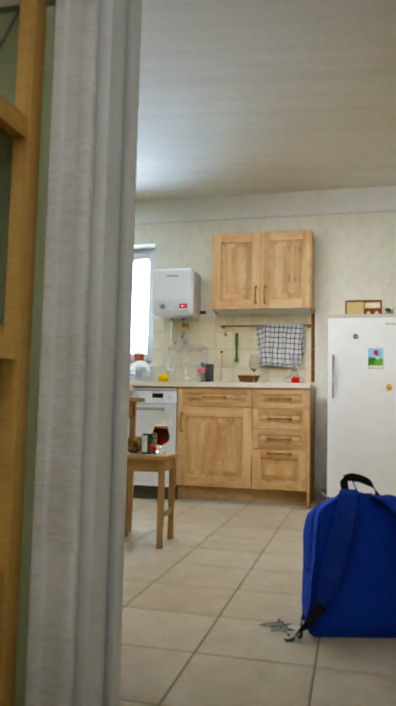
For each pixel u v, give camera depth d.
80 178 0.992
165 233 5.610
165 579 2.547
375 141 4.349
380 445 4.438
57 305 0.985
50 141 1.007
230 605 2.223
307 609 1.951
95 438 0.964
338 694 1.534
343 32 3.119
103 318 0.986
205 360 5.415
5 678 0.929
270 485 4.614
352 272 5.185
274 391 4.669
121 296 1.044
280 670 1.670
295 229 5.332
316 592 1.934
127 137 1.067
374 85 3.613
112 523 1.012
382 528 1.955
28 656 0.937
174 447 4.817
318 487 5.095
